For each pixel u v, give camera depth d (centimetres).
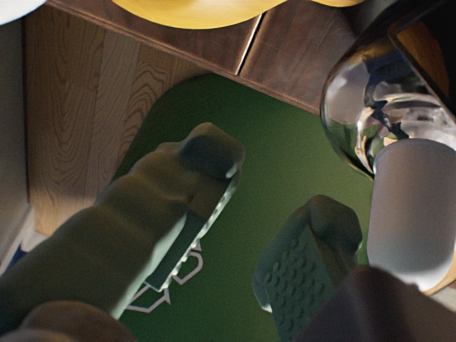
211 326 69.8
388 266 18.2
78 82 114.7
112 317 8.1
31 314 7.3
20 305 7.7
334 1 19.5
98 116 121.6
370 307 5.2
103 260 9.6
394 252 18.1
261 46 27.7
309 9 25.3
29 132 133.8
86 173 140.8
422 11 15.2
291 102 30.3
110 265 9.5
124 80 110.5
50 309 7.6
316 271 14.4
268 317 71.9
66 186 148.6
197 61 29.8
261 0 18.7
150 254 10.6
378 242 18.6
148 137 97.6
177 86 104.2
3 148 122.0
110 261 9.6
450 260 18.3
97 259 9.5
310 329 5.9
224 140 15.1
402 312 5.2
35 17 103.6
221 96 95.1
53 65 112.7
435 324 5.4
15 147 129.9
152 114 104.4
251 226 78.7
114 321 8.1
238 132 89.0
